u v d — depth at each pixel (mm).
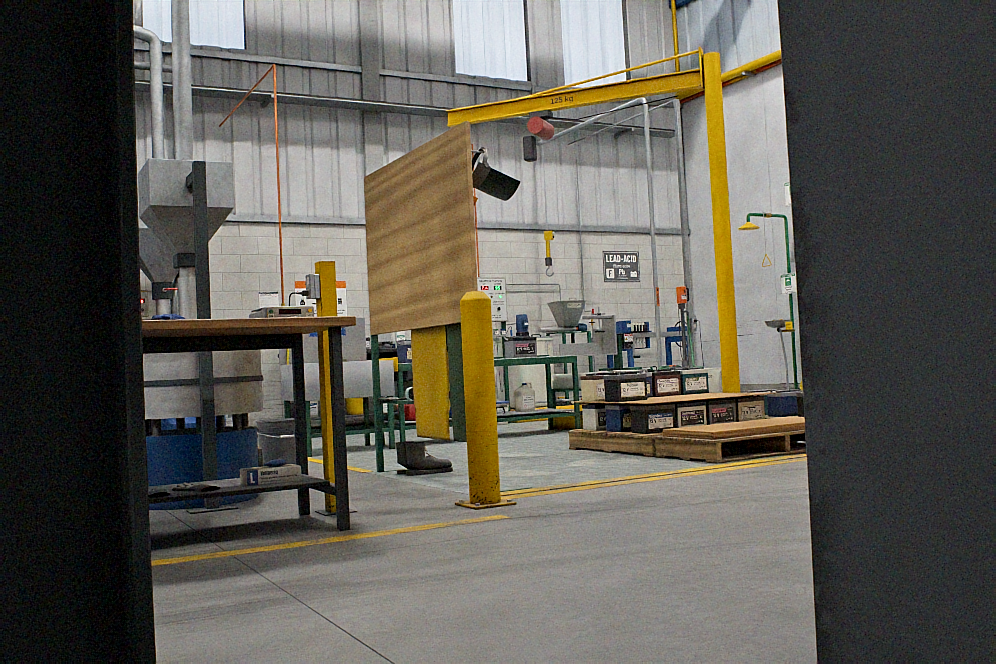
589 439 6928
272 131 10533
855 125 129
